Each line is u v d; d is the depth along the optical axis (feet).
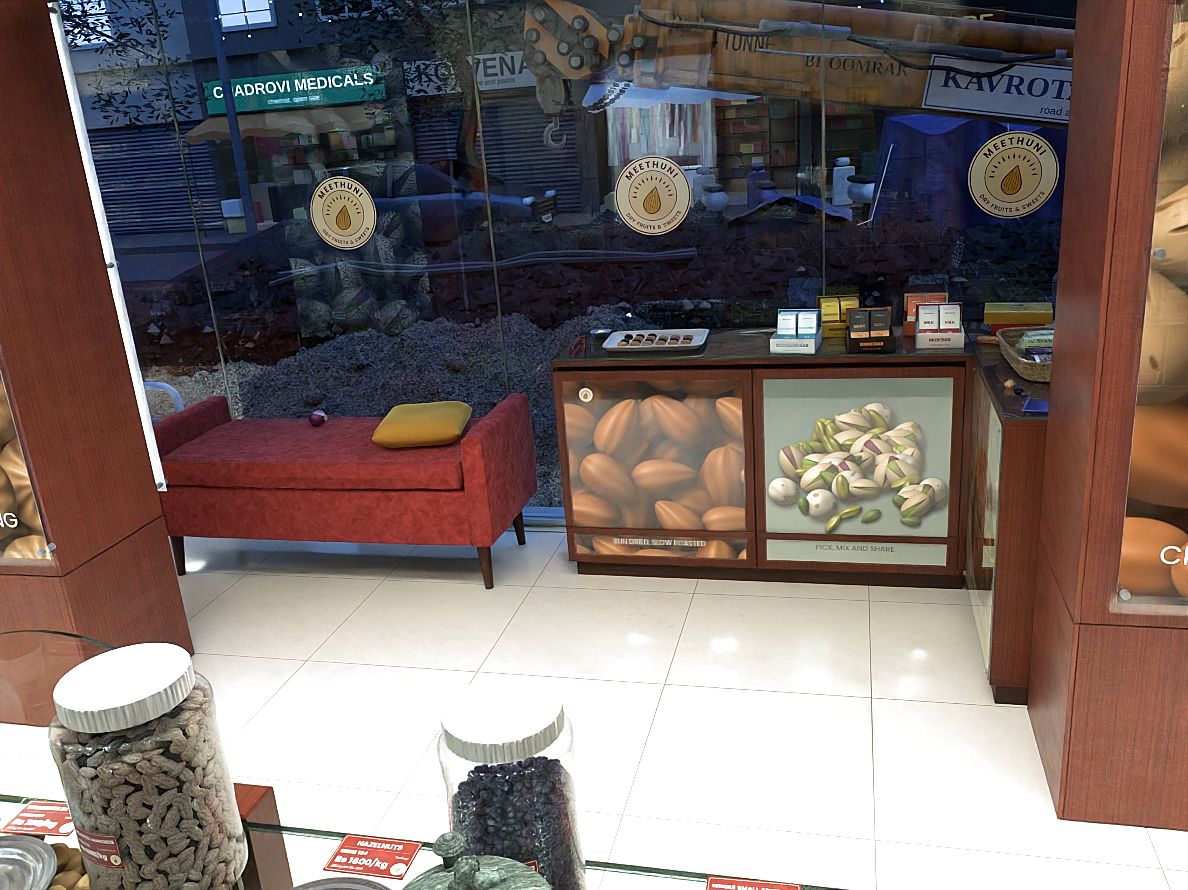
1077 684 7.441
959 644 10.388
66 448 9.523
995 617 9.020
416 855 3.663
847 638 10.670
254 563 13.729
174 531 13.105
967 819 7.924
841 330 11.569
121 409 10.234
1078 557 7.159
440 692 10.271
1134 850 7.476
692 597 11.818
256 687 10.639
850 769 8.615
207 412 13.943
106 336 10.022
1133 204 6.329
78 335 9.660
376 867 3.616
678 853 7.810
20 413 8.994
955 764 8.572
